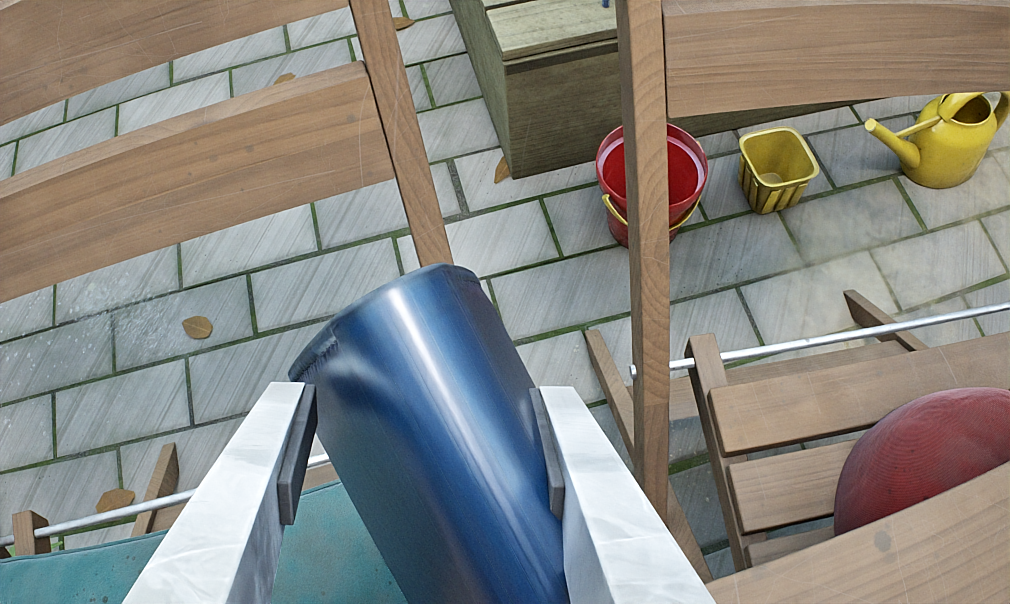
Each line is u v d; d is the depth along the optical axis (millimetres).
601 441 126
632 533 100
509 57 1029
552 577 117
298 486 123
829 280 1125
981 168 1205
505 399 123
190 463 1056
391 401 120
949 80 477
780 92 476
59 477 1054
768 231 1171
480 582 120
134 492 1040
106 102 1407
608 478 114
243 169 449
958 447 456
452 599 135
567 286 1149
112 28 391
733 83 472
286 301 1170
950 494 253
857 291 1114
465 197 1237
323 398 150
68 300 1197
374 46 431
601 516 104
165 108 1379
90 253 451
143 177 437
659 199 509
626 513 105
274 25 412
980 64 471
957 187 1189
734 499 548
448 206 1228
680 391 930
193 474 1049
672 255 1161
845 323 1092
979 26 457
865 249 1150
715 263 1150
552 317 1127
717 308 1117
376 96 445
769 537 962
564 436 127
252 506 102
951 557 242
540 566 116
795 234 1166
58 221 436
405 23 1426
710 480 1002
